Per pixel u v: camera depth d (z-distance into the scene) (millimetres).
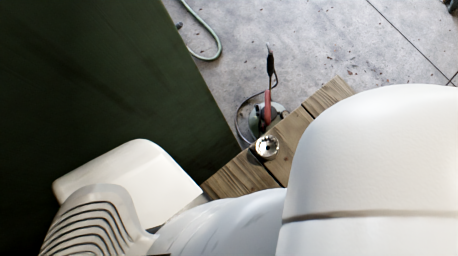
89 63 234
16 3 170
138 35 249
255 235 108
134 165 185
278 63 1590
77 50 219
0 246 311
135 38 249
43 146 261
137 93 301
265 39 1628
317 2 1849
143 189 183
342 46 1763
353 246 51
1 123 216
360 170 58
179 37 287
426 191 54
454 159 57
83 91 250
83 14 203
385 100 69
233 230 107
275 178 586
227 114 1397
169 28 269
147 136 374
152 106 336
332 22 1817
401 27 1972
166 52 289
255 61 1555
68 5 191
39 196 306
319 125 73
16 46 186
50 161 281
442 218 52
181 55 309
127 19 230
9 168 250
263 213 114
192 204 195
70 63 222
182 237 129
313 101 668
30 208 308
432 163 57
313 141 70
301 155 72
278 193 125
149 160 191
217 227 110
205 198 202
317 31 1755
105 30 223
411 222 51
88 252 136
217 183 541
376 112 66
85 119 275
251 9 1683
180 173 200
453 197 54
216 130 529
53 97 233
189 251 109
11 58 189
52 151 274
